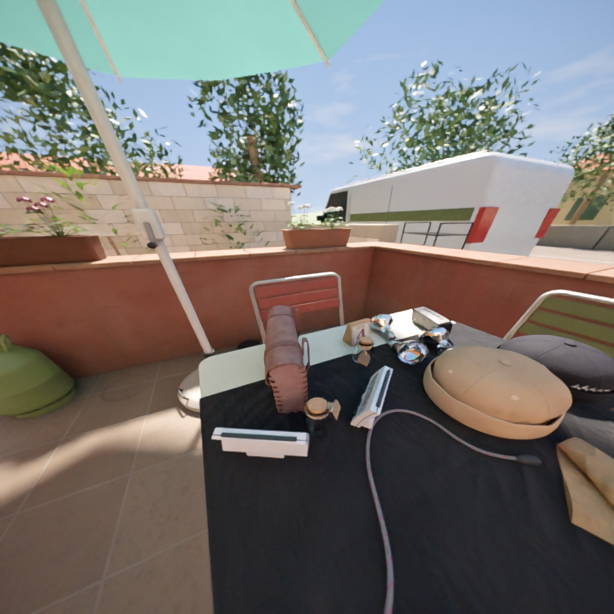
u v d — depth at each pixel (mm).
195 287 1360
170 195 2872
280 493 278
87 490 812
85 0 858
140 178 2647
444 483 287
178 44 980
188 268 1281
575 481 285
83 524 720
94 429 1052
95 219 2660
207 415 392
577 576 211
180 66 1077
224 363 537
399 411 392
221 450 332
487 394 324
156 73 1124
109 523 721
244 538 239
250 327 1701
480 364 363
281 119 3693
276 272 1517
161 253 796
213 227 3277
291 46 998
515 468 303
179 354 1590
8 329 1113
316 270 1637
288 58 1046
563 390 315
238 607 196
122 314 1284
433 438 346
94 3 864
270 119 4032
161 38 962
